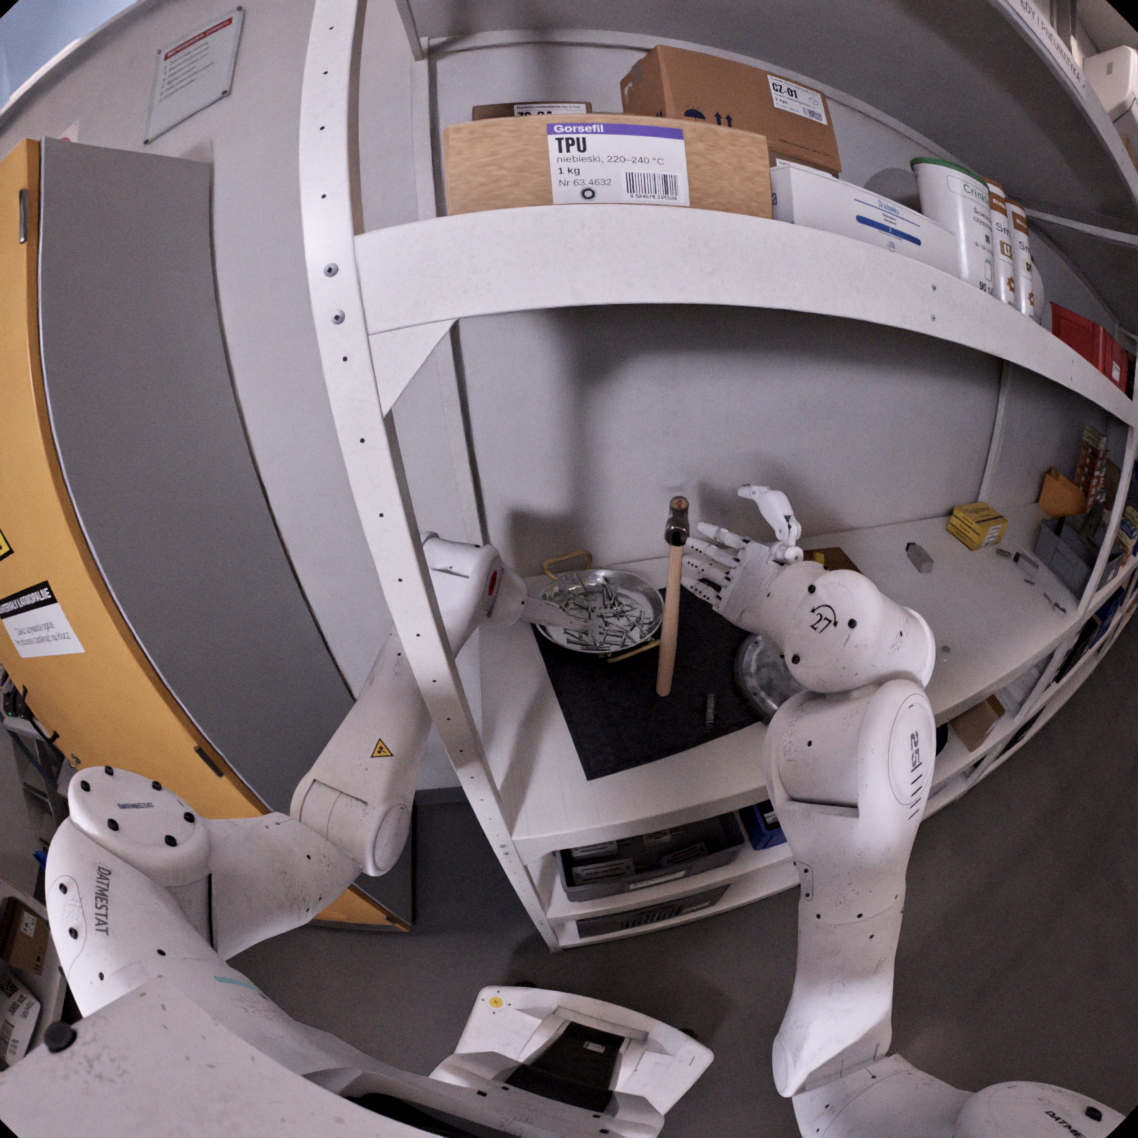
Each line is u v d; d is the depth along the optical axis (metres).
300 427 0.793
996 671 0.649
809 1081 0.136
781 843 0.884
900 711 0.204
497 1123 0.086
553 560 0.974
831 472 1.023
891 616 0.239
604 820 0.572
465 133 0.192
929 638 0.251
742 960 0.980
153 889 0.105
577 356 0.811
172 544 0.523
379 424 0.255
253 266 0.598
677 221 0.212
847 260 0.227
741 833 0.844
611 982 0.984
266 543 0.830
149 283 0.387
